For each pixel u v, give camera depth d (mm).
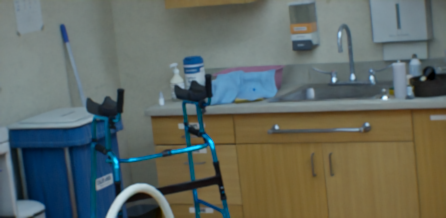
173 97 6081
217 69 6438
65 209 5695
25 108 5956
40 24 6084
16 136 5700
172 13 6520
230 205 5885
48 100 6132
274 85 5914
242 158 5806
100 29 6582
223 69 6422
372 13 5899
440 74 5522
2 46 5805
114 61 6701
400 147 5431
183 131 5927
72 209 5639
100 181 5770
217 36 6423
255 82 5925
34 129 5659
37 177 5733
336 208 5630
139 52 6660
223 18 6387
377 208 5537
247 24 6330
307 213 5703
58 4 6233
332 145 5580
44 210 5478
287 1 6203
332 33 6123
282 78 6275
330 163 5567
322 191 5647
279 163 5721
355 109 5452
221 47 6424
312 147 5628
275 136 5704
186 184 5045
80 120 5629
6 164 5209
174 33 6538
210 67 6477
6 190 5235
